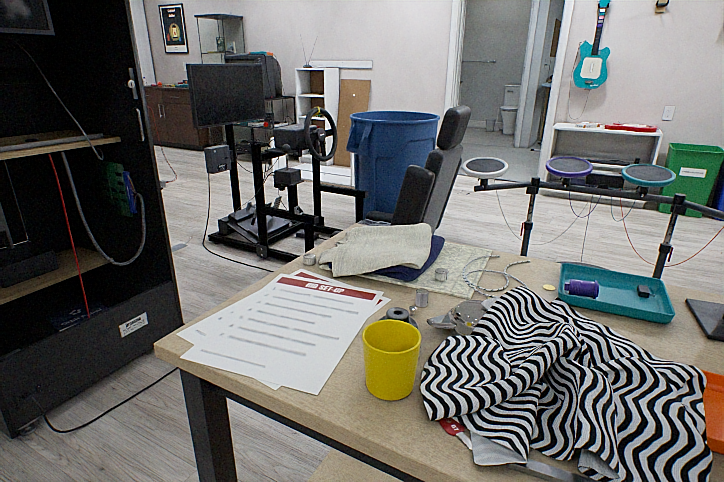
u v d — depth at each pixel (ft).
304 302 2.459
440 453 1.521
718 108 11.352
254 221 9.514
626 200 12.037
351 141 9.682
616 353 1.944
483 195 13.169
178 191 13.362
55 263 5.935
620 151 12.682
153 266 5.924
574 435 1.516
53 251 5.883
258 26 17.317
